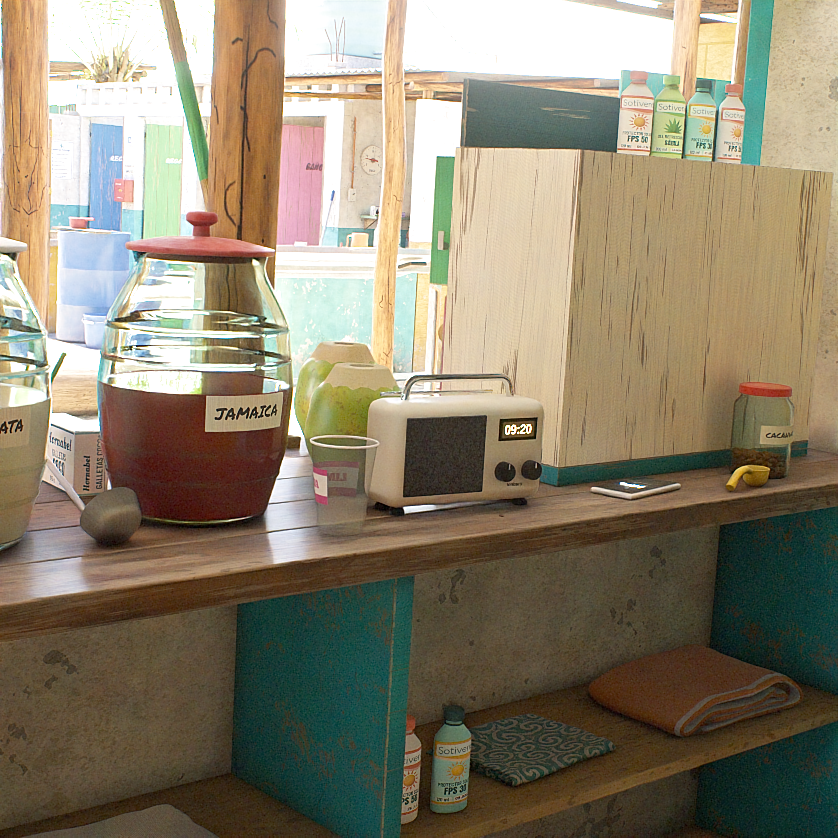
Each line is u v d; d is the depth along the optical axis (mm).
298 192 14564
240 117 2148
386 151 7068
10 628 1536
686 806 3039
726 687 2630
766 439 2470
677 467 2506
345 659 2031
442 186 2709
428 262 8484
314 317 10184
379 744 1985
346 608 2023
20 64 4990
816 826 2838
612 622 2800
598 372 2342
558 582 2685
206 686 2209
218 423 1860
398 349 10718
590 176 2266
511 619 2618
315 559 1787
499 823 2150
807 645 2831
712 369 2529
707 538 2954
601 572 2758
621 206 2321
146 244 1876
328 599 2053
